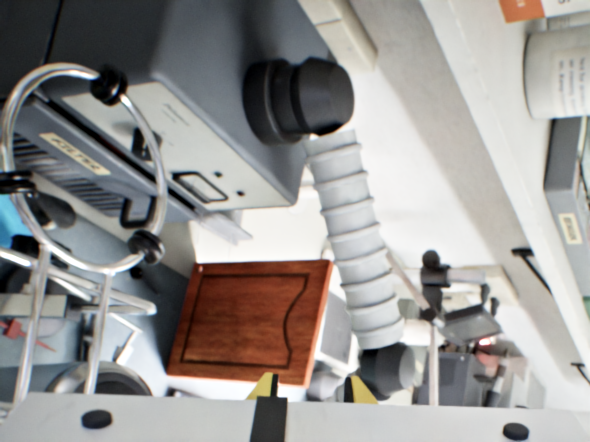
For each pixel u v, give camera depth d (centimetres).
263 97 50.6
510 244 125.4
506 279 139.5
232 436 13.6
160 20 43.9
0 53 50.6
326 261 74.4
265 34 53.2
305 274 75.6
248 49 51.5
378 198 115.8
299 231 104.4
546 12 47.1
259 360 74.9
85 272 68.6
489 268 136.2
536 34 54.5
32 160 58.9
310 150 52.1
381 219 123.9
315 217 108.3
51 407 14.0
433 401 86.6
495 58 47.6
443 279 106.8
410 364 59.1
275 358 74.0
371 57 77.3
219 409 14.6
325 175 52.3
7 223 47.7
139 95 46.0
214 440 13.4
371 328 57.2
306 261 75.6
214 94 48.5
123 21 45.3
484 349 201.4
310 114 50.2
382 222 125.1
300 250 105.1
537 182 62.5
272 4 53.7
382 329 56.9
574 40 52.5
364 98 88.3
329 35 73.2
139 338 76.1
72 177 61.2
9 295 41.0
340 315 115.5
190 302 81.7
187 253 82.2
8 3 51.8
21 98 27.4
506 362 152.7
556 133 65.0
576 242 74.2
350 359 120.4
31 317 28.9
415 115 90.1
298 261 76.1
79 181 61.7
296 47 57.3
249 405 14.9
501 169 56.0
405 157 101.1
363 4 71.9
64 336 67.1
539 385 197.0
